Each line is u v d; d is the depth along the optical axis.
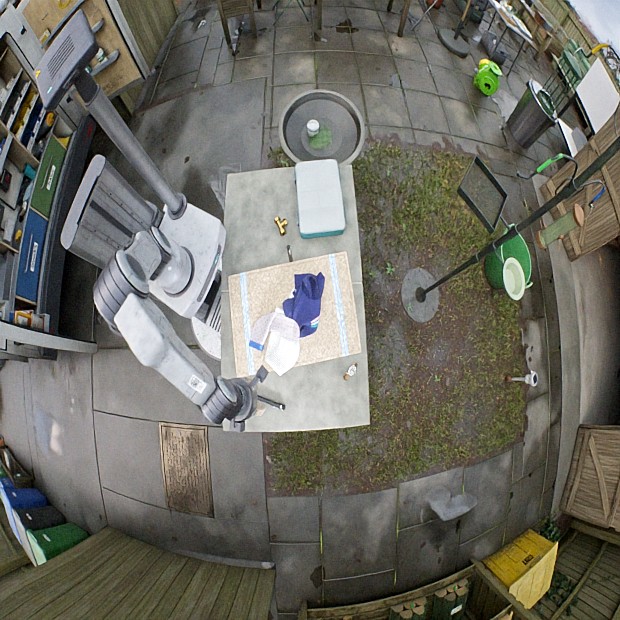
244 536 1.539
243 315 0.966
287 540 1.541
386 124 2.032
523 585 0.920
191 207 0.849
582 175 0.391
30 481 1.358
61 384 1.660
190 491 1.582
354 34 2.246
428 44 2.262
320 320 0.965
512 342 1.752
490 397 1.688
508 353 1.736
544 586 0.817
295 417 0.916
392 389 1.707
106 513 1.497
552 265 1.859
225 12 1.865
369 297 1.801
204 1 2.448
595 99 0.997
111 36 0.970
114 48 1.076
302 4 2.351
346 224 1.026
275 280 0.986
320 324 0.963
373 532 1.550
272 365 0.919
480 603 1.152
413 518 1.560
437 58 2.227
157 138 2.026
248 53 2.185
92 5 0.615
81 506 1.476
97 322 1.754
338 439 1.636
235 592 1.183
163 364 0.382
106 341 1.736
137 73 1.386
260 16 2.310
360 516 1.572
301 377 0.938
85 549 0.963
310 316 0.934
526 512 1.503
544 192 1.919
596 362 1.694
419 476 1.611
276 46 2.199
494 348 1.746
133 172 1.973
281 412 0.919
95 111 0.364
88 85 0.306
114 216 0.616
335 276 0.990
